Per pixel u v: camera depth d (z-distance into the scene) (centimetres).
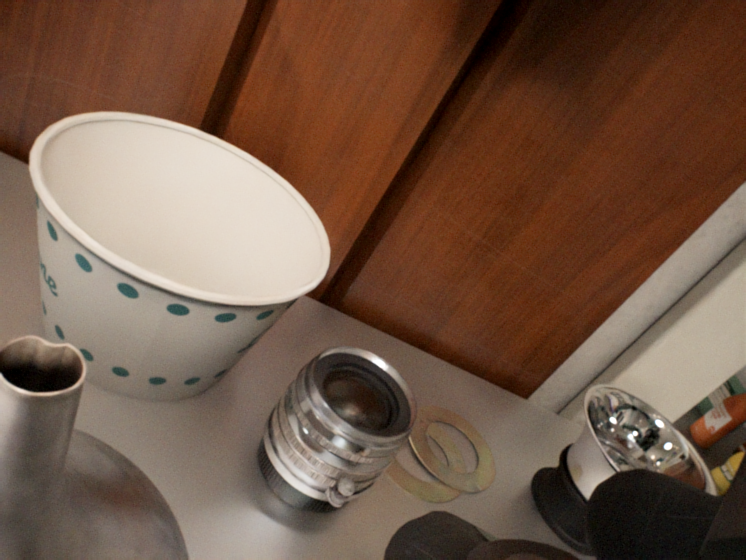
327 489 21.8
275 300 19.9
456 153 28.6
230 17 25.7
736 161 28.1
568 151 28.2
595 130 27.6
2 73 27.6
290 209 25.8
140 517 16.0
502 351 35.5
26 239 25.9
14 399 9.8
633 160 28.3
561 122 27.5
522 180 29.2
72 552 13.2
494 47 26.2
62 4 25.7
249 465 23.4
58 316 21.0
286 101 27.7
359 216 31.0
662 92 26.4
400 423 22.2
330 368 22.7
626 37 25.2
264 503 22.5
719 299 33.1
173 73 27.2
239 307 19.5
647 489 12.6
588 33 25.3
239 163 25.9
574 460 28.9
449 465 28.9
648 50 25.5
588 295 32.9
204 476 22.1
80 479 14.8
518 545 12.5
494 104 27.2
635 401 31.0
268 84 27.3
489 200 29.9
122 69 27.2
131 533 15.4
